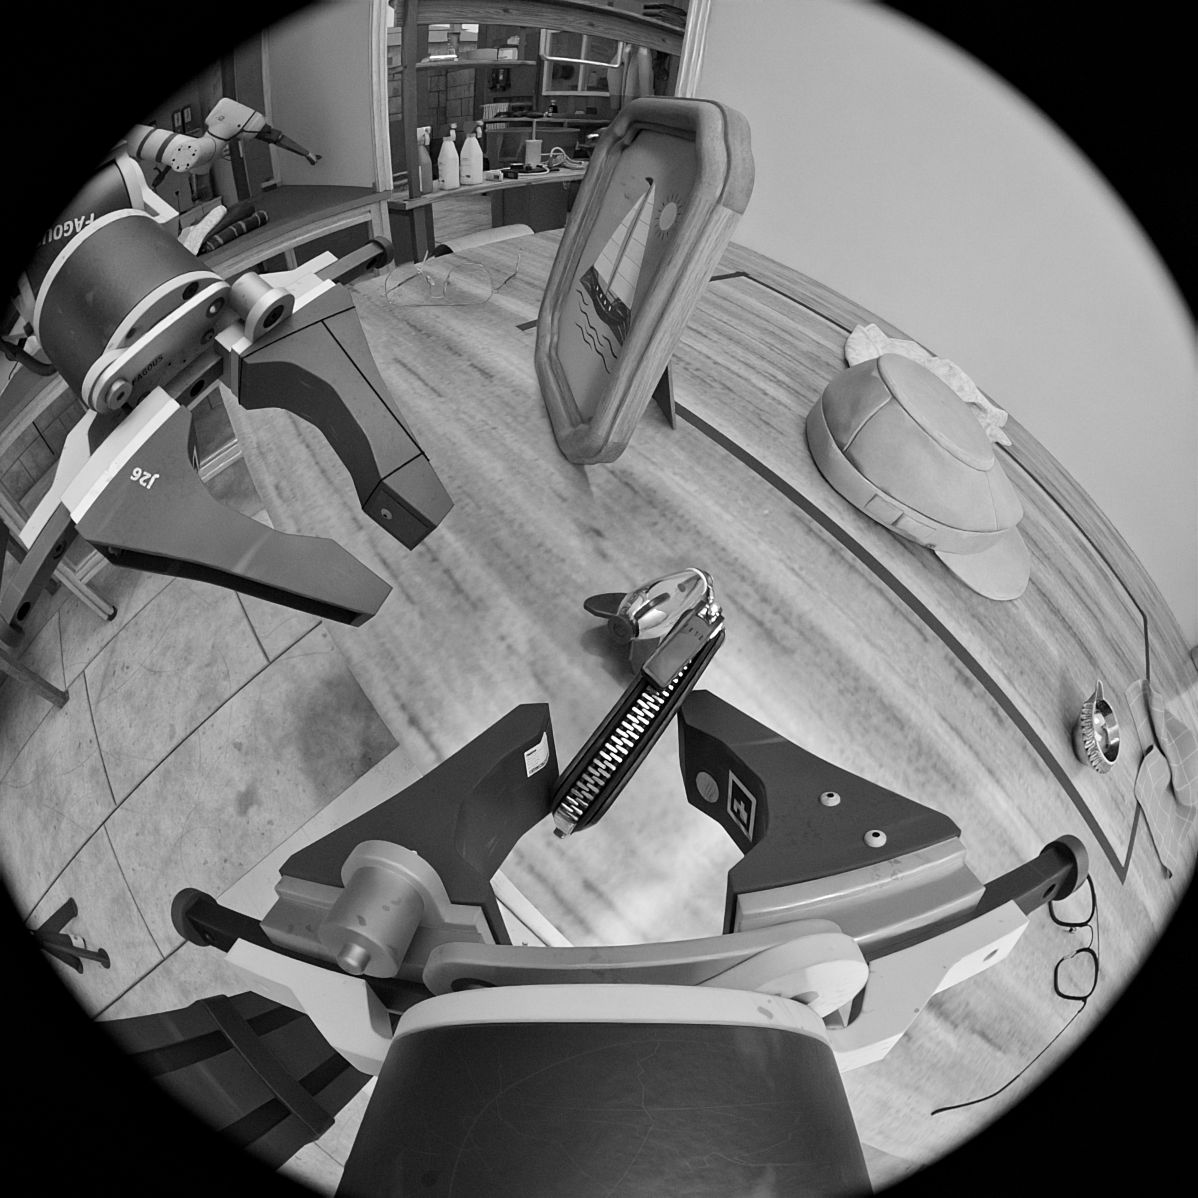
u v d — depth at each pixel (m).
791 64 0.344
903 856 0.057
